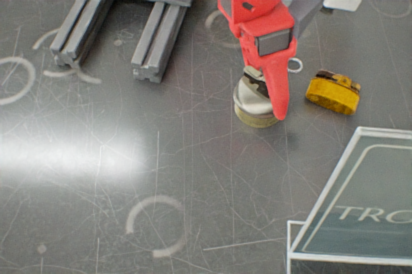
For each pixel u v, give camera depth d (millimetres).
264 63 407
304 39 536
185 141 463
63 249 405
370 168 252
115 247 407
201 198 432
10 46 527
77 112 480
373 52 528
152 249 406
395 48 532
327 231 343
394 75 511
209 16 553
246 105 455
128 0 567
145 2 565
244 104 456
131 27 543
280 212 425
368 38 539
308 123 476
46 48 526
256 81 446
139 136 466
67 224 417
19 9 559
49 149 457
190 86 499
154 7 518
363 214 309
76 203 428
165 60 503
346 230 338
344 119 479
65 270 395
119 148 458
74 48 486
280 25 392
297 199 432
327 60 520
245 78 464
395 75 511
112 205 427
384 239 350
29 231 413
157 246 408
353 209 303
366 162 246
